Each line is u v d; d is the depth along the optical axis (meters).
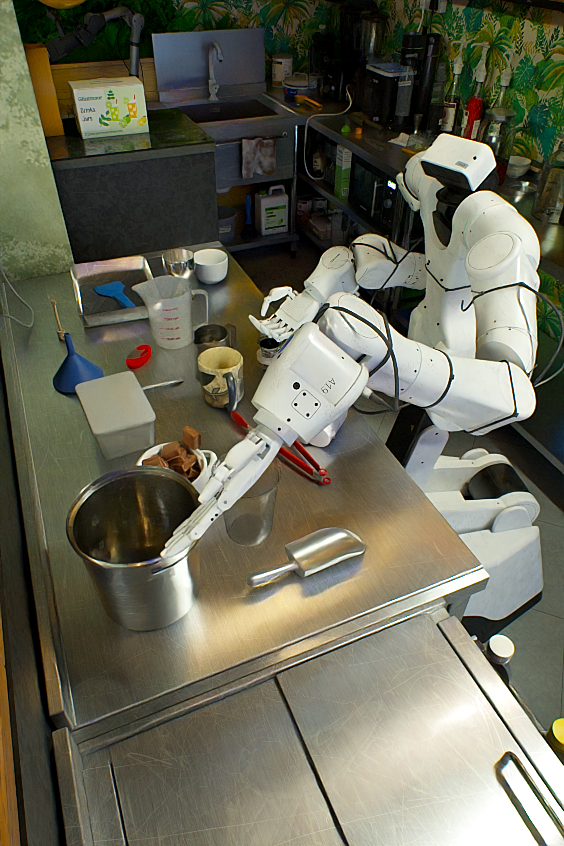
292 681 0.869
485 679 0.872
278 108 3.477
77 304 1.589
